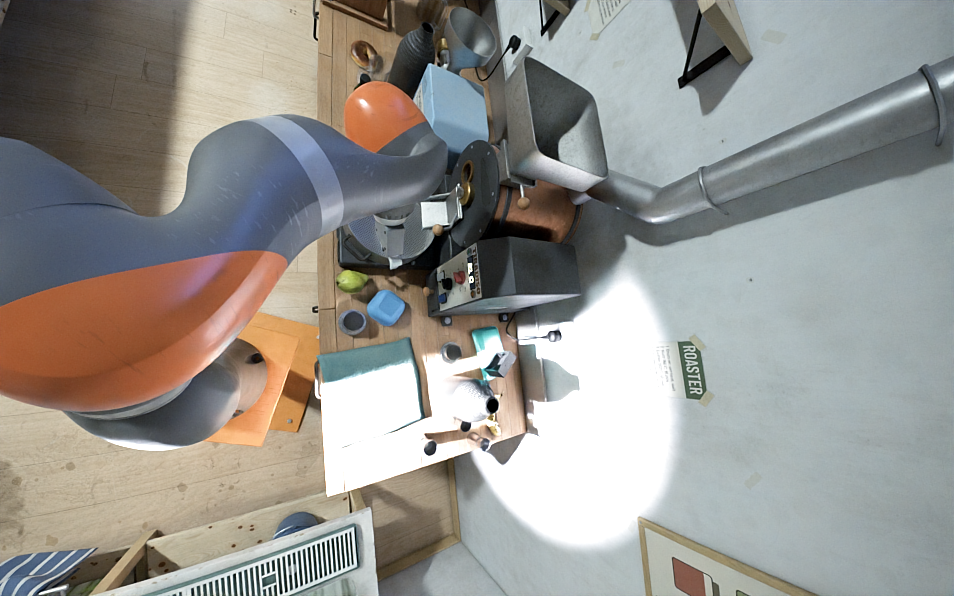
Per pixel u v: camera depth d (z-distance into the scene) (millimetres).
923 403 356
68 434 960
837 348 431
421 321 927
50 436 932
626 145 732
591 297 841
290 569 923
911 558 356
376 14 967
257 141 247
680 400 638
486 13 1255
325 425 741
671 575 642
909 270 366
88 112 1101
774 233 495
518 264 643
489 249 643
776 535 492
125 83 1180
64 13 1072
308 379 1417
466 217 751
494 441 1002
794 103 460
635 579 729
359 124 385
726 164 467
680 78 609
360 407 788
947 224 335
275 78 1537
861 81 392
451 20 775
